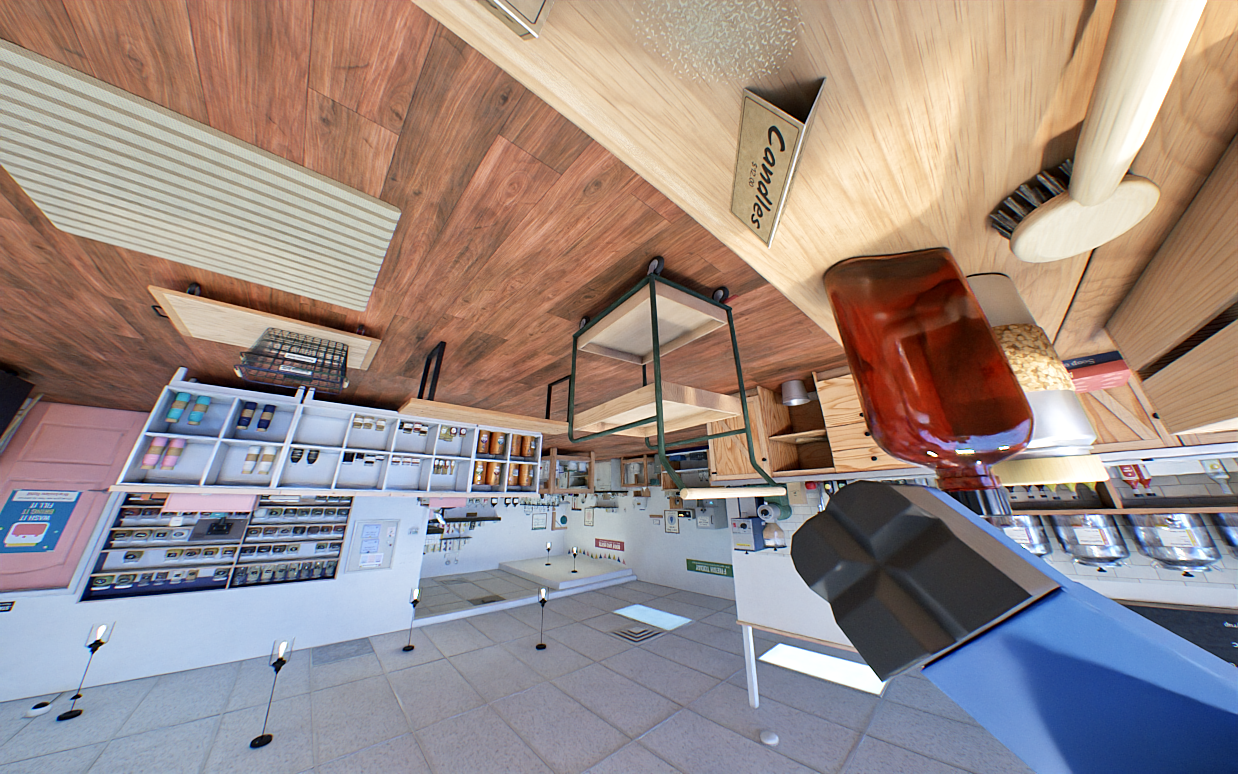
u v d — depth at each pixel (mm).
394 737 2309
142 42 567
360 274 1315
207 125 731
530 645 3997
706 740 2321
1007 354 239
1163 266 232
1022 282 278
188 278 1287
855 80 136
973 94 138
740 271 1371
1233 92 128
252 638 3420
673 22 118
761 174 163
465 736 2361
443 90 704
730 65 132
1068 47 119
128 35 554
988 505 177
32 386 2251
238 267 1231
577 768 2073
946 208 203
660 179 187
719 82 138
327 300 1482
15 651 2421
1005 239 228
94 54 574
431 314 1651
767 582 2884
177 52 590
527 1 93
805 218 215
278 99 694
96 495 3049
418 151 841
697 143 166
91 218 954
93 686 2628
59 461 2947
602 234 1164
